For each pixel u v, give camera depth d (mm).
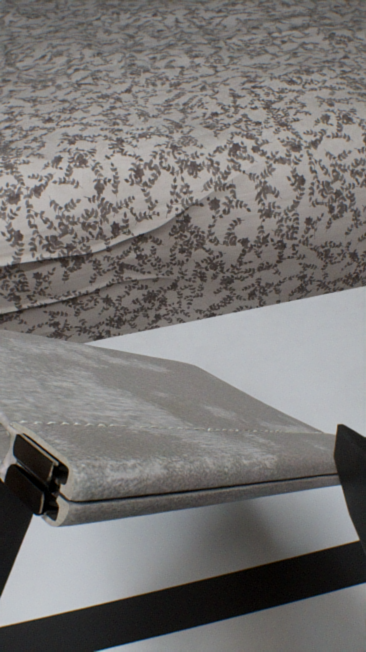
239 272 604
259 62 703
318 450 127
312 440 139
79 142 556
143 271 586
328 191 575
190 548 282
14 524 104
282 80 645
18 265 529
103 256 559
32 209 517
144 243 560
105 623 258
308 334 383
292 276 624
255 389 352
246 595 264
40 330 602
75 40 787
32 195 519
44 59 746
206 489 89
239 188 547
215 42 759
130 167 537
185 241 567
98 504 70
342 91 625
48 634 255
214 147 552
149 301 620
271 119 586
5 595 269
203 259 584
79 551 283
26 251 525
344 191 580
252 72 676
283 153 559
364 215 597
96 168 533
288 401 344
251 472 98
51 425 84
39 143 560
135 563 277
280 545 280
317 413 336
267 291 632
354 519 110
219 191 546
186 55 725
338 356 368
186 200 543
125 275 584
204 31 803
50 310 586
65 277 559
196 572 273
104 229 540
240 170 547
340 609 257
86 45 769
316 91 626
